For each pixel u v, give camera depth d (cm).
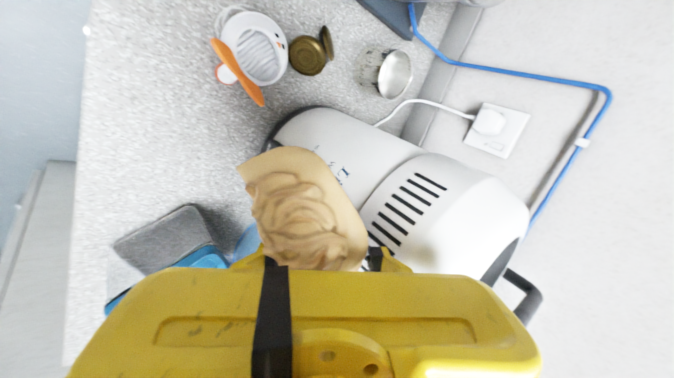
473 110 52.9
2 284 50.6
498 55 50.3
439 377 9.5
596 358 38.5
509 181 47.7
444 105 57.3
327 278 15.2
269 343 9.4
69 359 37.7
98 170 30.2
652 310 35.0
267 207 18.3
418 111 60.3
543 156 44.4
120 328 10.9
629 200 37.1
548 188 43.6
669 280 34.2
